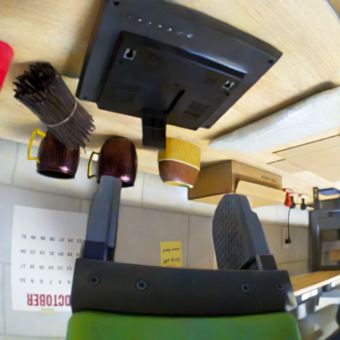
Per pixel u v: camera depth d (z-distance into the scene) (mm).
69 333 77
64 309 650
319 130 492
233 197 156
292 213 1457
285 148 613
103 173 558
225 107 375
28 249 631
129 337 80
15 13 238
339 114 412
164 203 927
